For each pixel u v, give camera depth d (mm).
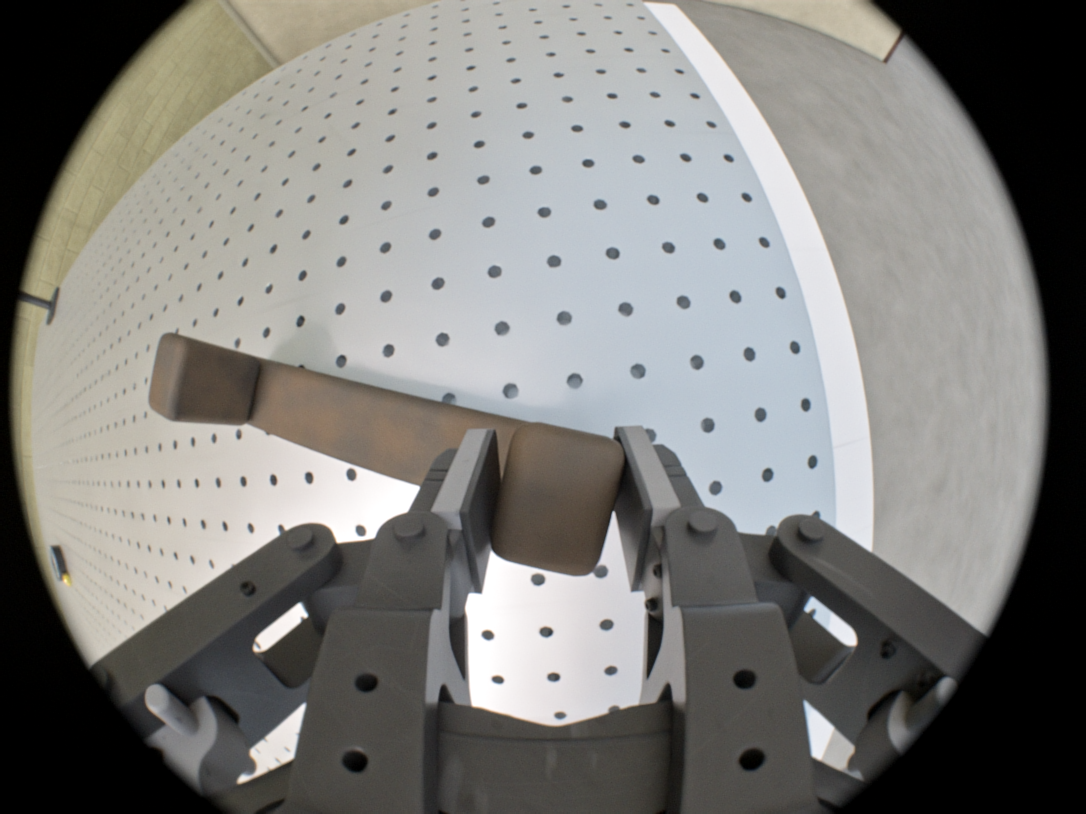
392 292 161
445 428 129
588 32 170
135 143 527
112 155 442
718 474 138
